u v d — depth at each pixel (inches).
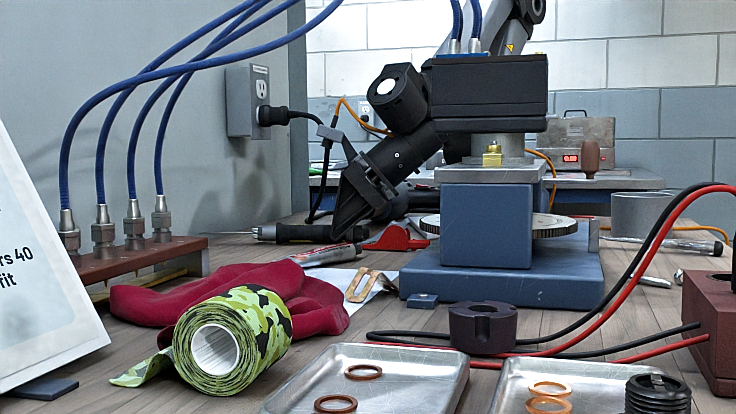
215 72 39.57
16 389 15.69
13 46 25.20
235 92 40.48
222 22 23.57
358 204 36.36
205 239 28.72
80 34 28.63
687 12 105.52
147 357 18.34
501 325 17.72
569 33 110.69
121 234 31.50
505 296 23.08
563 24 110.81
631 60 108.47
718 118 105.79
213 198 39.61
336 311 20.47
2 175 17.79
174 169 35.64
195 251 28.54
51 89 27.09
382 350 17.07
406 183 47.84
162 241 27.40
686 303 18.71
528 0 42.19
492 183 23.46
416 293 23.95
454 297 23.58
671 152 108.18
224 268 22.78
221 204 40.54
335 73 122.57
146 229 33.36
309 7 122.69
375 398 14.90
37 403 15.25
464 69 26.27
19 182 18.20
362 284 26.89
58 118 27.49
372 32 119.89
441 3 116.00
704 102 106.12
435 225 26.32
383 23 119.17
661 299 23.98
